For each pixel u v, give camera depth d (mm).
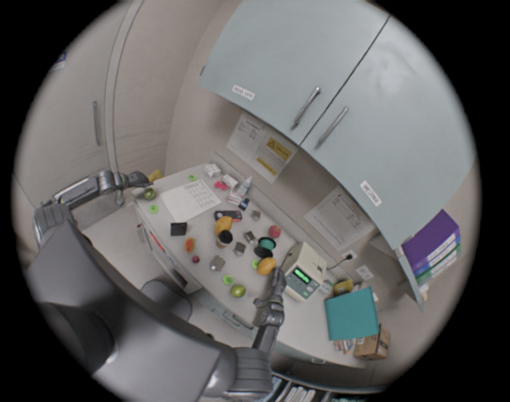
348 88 213
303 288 556
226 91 390
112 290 79
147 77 575
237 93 376
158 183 682
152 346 63
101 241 874
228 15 379
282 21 173
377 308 655
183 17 307
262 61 284
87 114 379
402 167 207
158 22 247
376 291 651
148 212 554
